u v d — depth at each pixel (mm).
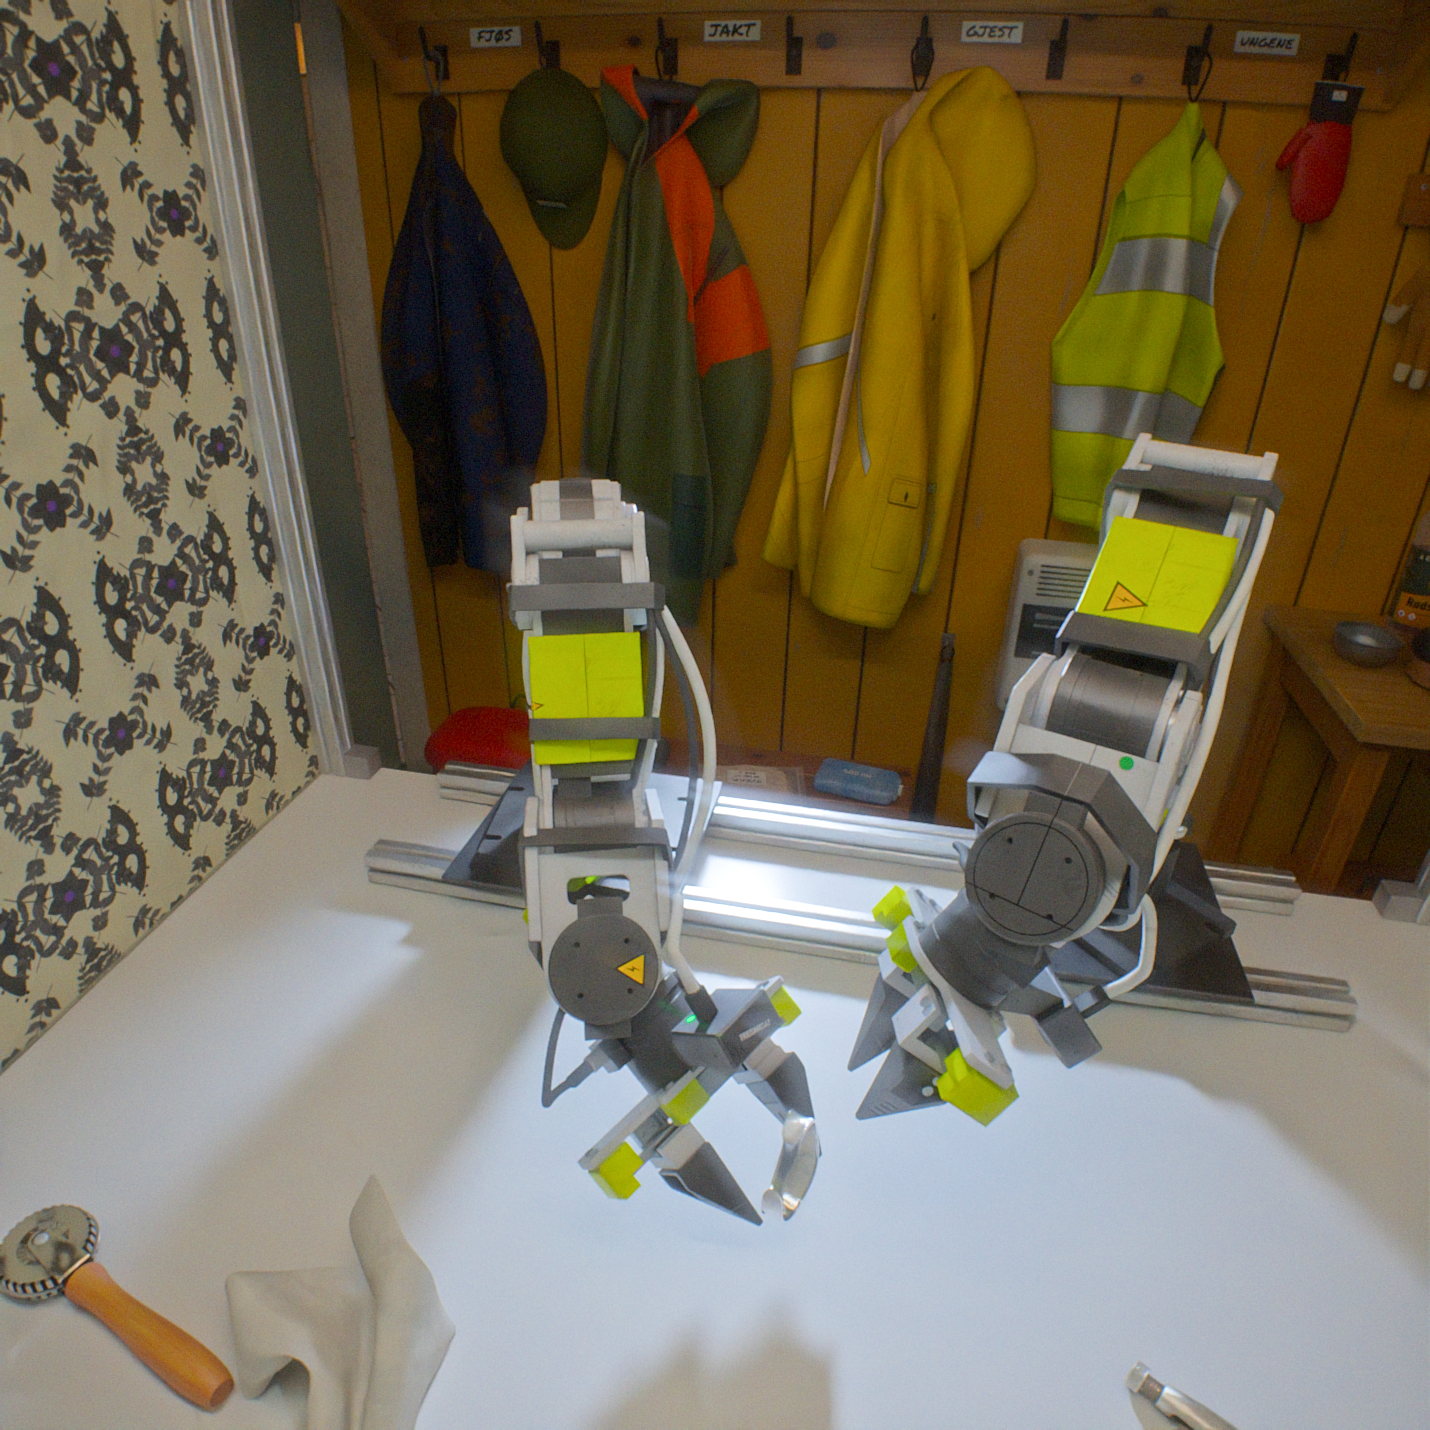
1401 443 1434
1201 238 1314
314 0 1438
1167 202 1287
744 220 1485
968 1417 468
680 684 554
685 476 1560
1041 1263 543
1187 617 473
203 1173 581
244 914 802
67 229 612
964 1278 535
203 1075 649
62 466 638
